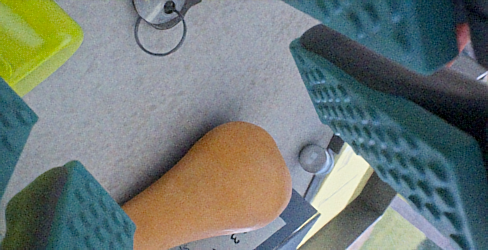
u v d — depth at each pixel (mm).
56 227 67
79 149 204
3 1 88
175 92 229
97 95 191
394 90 57
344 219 774
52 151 194
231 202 239
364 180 757
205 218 243
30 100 170
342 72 67
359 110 64
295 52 83
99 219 79
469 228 52
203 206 240
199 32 213
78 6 159
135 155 238
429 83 55
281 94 322
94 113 197
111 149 221
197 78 235
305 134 416
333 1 50
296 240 374
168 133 248
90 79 183
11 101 71
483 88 52
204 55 227
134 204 246
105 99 196
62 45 94
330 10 52
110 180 236
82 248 68
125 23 178
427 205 59
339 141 476
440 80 56
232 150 243
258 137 253
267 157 245
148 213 241
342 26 53
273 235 347
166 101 228
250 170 238
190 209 241
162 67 209
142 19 183
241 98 283
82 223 73
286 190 253
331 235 742
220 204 240
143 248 242
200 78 237
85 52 173
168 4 183
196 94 243
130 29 181
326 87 76
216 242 331
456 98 52
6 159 63
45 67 98
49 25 92
